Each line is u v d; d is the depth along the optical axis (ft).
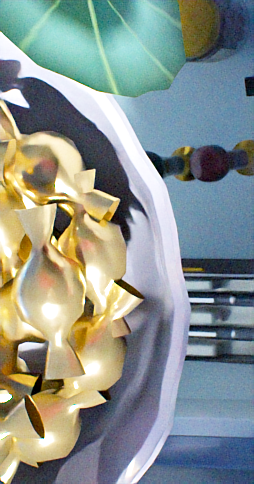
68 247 1.291
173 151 3.018
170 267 1.227
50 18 1.013
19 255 1.427
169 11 0.914
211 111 2.952
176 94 2.995
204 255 3.009
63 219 1.528
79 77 1.057
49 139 1.304
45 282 1.237
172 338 1.237
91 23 1.000
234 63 2.906
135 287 1.447
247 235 2.943
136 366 1.418
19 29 1.034
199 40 2.721
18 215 1.274
